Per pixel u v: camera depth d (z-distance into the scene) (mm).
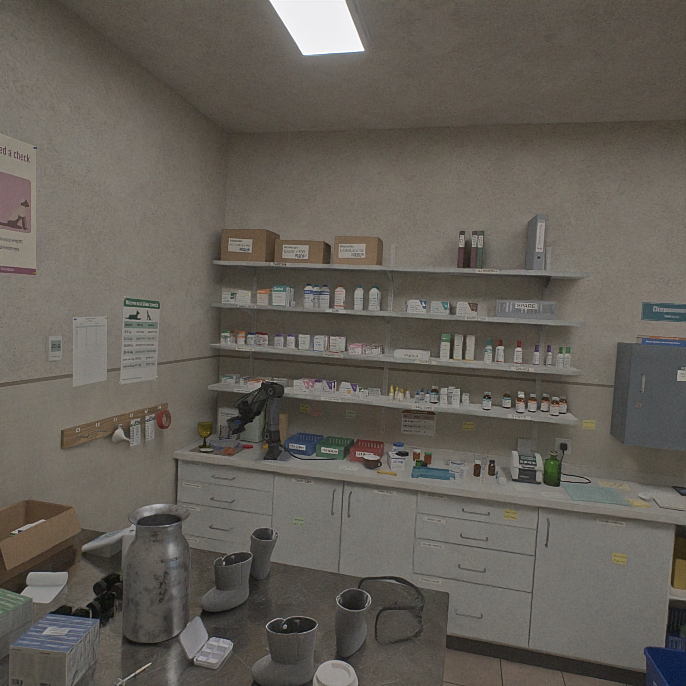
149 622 1274
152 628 1277
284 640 1140
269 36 2163
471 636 2653
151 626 1276
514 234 2997
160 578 1274
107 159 2304
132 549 1299
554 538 2538
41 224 1977
